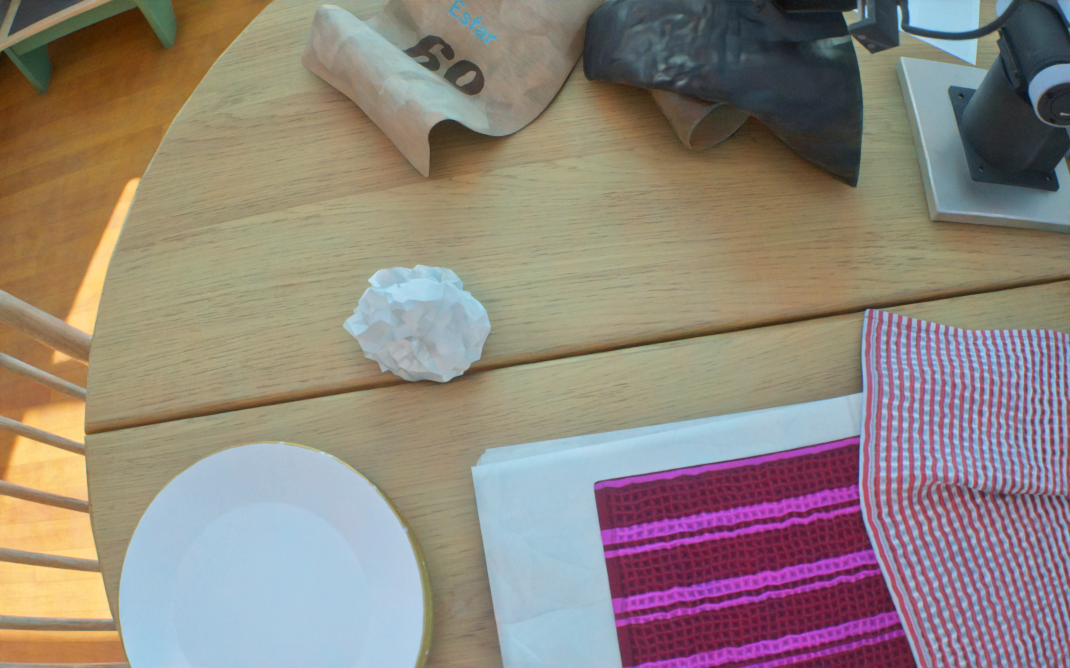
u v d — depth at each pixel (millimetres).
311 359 576
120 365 588
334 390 572
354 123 631
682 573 490
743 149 597
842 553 484
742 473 504
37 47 1596
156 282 606
